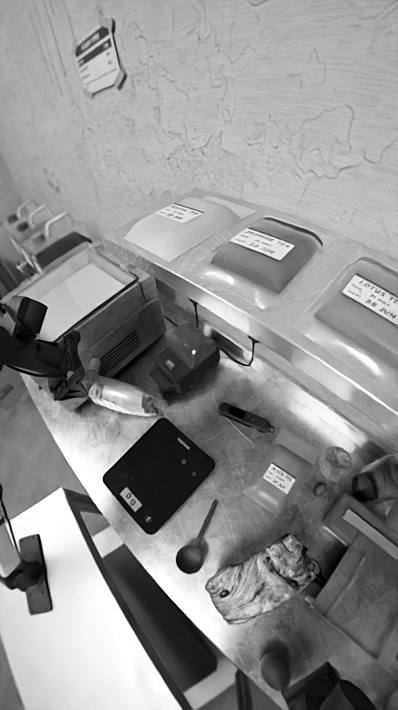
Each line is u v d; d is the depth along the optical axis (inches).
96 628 16.62
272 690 12.38
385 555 15.24
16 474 58.64
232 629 15.69
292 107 10.09
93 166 27.53
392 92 6.71
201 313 32.58
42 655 14.99
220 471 23.99
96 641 15.93
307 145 11.09
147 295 28.13
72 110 22.22
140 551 20.31
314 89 8.74
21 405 71.34
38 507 23.60
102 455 26.16
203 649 29.10
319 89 8.59
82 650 15.43
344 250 12.19
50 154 33.49
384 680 11.14
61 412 29.74
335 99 8.47
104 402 27.46
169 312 37.21
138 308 28.21
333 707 6.43
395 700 9.83
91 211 36.64
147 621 31.97
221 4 7.94
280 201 14.87
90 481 24.59
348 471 21.12
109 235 15.75
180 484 22.79
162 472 23.63
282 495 20.99
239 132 13.24
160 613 32.66
